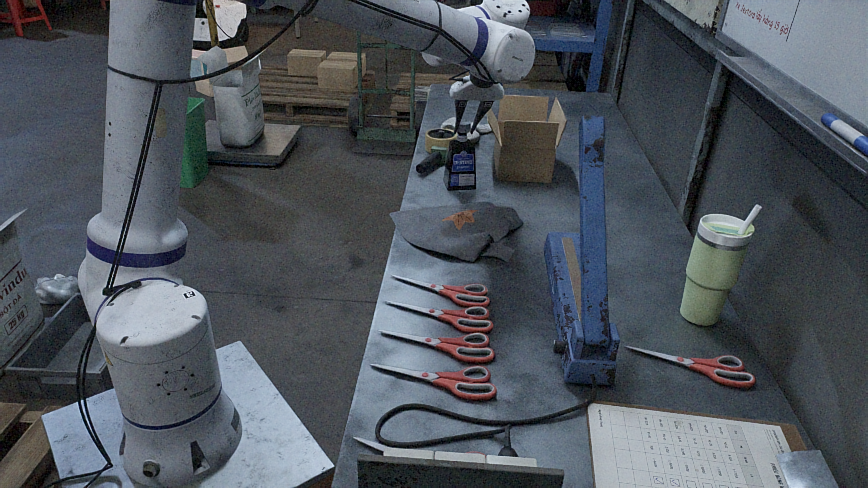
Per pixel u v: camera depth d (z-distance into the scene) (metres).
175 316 0.965
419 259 1.358
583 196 1.094
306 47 6.159
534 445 0.926
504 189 1.677
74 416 1.159
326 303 2.556
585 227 1.070
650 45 2.054
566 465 0.897
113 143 0.992
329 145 4.013
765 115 1.222
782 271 1.128
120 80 0.952
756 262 1.228
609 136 2.052
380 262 2.838
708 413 0.996
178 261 1.108
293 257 2.847
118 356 0.926
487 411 0.981
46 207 3.164
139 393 0.958
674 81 1.789
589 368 1.013
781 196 1.149
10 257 2.133
